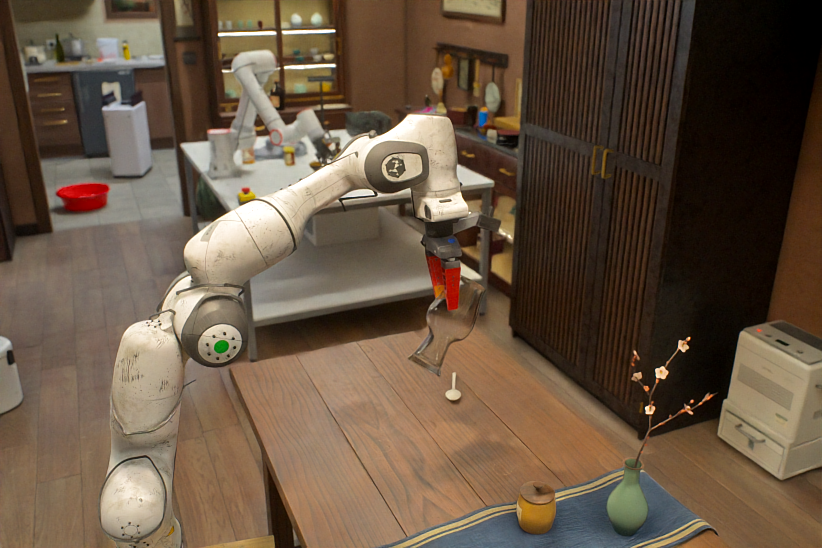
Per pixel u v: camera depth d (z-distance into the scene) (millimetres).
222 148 3744
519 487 1540
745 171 2674
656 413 2940
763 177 2721
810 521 2527
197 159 4179
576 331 3220
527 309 3586
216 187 3643
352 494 1519
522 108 3341
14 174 5062
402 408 1817
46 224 5242
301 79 5603
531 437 1705
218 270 1164
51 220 5313
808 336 2702
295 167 4012
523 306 3614
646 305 2767
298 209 1247
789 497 2641
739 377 2803
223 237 1162
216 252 1158
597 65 2821
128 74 7210
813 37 2581
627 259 2831
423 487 1540
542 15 3106
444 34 5232
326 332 3839
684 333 2843
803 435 2639
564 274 3248
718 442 2949
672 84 2487
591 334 3118
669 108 2516
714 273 2794
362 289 3780
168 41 5149
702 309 2837
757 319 2989
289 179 3783
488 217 1332
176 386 1219
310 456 1638
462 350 2094
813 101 2677
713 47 2420
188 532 2475
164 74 7377
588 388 3199
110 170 6927
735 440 2858
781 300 2937
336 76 5461
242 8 5261
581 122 2965
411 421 1765
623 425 3058
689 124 2493
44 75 6961
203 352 1145
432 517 1456
